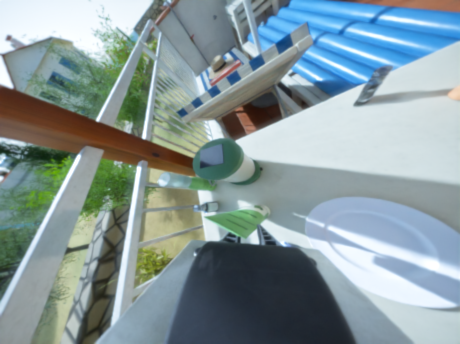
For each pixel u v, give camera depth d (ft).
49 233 0.660
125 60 9.187
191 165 1.911
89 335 3.448
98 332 3.581
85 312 3.583
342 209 0.626
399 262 0.497
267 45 3.227
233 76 1.369
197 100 1.579
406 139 0.628
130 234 0.968
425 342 0.425
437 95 0.630
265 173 0.933
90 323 3.549
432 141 0.582
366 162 0.671
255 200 0.895
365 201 0.590
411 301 0.441
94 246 4.694
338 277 0.165
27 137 0.829
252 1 3.995
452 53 0.661
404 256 0.497
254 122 4.164
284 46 1.174
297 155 0.865
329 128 0.826
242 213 0.588
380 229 0.552
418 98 0.662
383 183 0.611
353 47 2.021
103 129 1.081
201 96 1.544
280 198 0.818
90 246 4.854
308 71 2.296
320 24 2.634
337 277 0.165
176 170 1.847
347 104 0.826
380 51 1.774
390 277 0.489
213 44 5.750
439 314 0.430
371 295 0.511
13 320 0.497
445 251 0.449
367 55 1.882
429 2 2.861
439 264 0.447
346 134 0.765
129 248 0.915
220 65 4.035
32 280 0.565
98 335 3.558
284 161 0.895
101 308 3.820
